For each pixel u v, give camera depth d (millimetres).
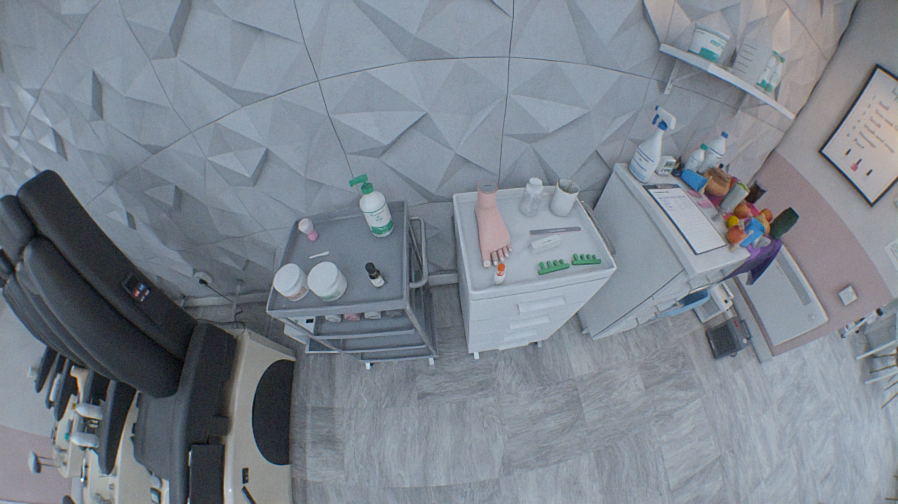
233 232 847
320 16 367
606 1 375
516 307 673
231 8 259
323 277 549
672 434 826
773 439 575
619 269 882
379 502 753
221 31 290
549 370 1136
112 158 357
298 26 366
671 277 606
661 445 806
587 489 749
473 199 782
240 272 1124
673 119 528
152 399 449
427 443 943
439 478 839
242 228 851
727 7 285
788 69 351
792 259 715
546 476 818
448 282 1443
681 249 550
